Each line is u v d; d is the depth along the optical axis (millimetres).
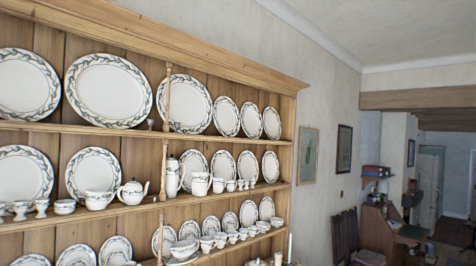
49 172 1105
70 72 1141
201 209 1764
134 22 1154
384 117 4964
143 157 1445
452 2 2096
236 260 2045
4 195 997
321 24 2683
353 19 2521
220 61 1583
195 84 1660
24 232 1073
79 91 1177
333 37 2984
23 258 1070
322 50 3056
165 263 1418
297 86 2202
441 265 4898
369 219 4174
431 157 6433
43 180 1090
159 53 1304
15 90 1012
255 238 1936
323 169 3207
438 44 2940
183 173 1506
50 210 1088
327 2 2256
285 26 2474
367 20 2518
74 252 1209
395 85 3694
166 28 1241
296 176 2738
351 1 2209
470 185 8402
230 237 1750
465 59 3151
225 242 1723
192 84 1644
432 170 6423
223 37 1898
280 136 2361
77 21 1036
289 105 2305
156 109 1490
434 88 3357
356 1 2203
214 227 1831
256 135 2068
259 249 2258
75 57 1182
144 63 1425
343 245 3494
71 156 1188
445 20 2393
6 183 1007
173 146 1583
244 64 1692
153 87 1471
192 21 1693
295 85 2175
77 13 1028
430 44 2958
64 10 996
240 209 2054
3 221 913
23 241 1075
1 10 870
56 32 1125
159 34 1257
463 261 5135
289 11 2433
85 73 1203
